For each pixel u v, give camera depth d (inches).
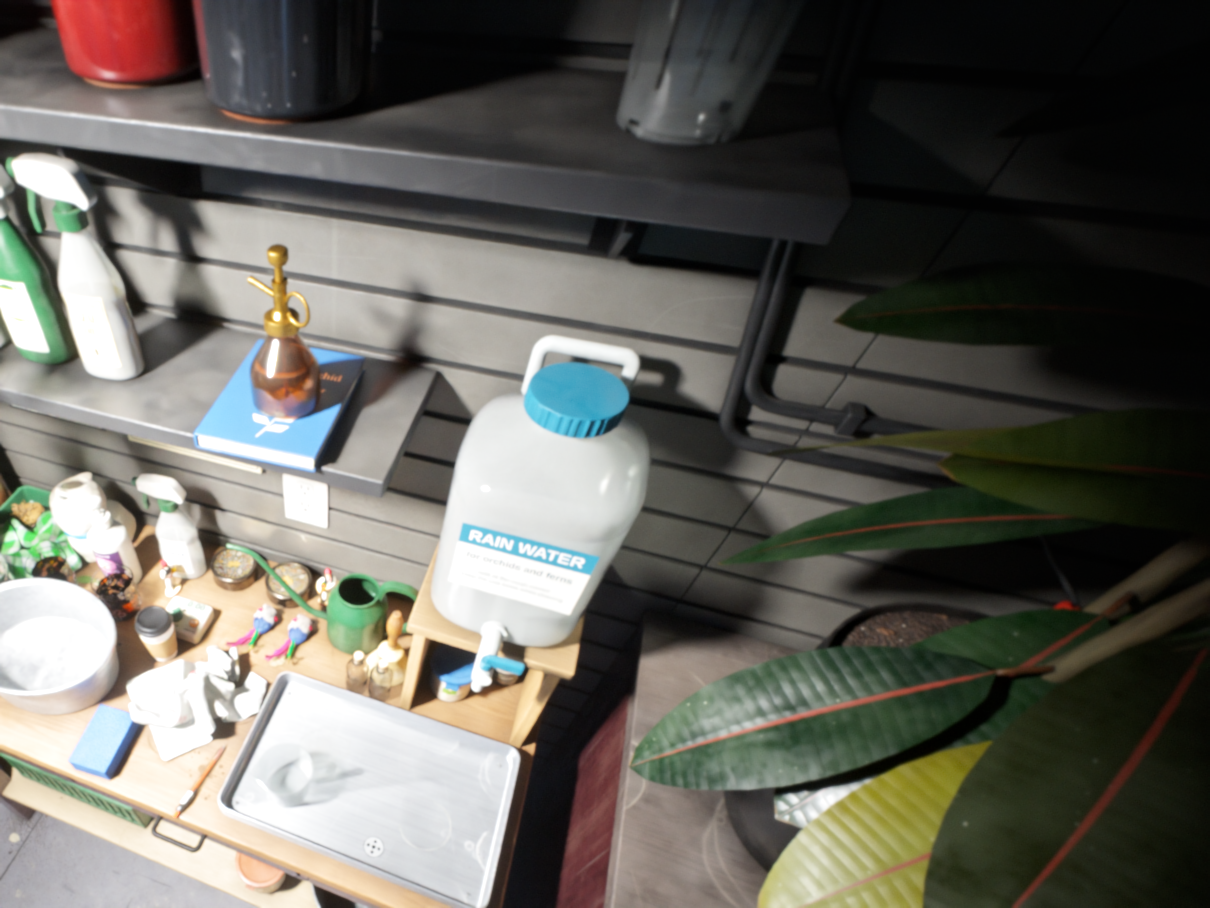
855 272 22.85
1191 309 15.72
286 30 16.85
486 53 22.09
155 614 41.95
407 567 44.54
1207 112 17.38
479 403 32.59
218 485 45.50
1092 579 27.83
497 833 36.81
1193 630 17.71
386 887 35.47
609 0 20.01
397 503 40.18
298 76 17.68
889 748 20.06
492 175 17.03
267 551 49.37
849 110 19.87
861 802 20.53
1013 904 15.52
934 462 26.73
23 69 22.93
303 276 31.25
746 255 23.67
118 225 32.61
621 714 37.74
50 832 71.87
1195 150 17.94
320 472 27.94
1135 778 14.76
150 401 30.88
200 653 45.05
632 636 40.78
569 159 16.65
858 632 25.82
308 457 26.94
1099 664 15.44
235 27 17.04
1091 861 14.82
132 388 31.56
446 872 35.68
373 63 22.19
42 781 65.08
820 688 22.09
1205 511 14.24
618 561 37.03
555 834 44.68
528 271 26.93
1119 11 16.76
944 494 22.53
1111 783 14.94
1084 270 17.09
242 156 19.07
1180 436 15.61
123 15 19.50
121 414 30.33
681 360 27.33
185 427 29.61
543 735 54.65
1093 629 19.32
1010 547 28.10
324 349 33.14
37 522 51.62
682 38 20.05
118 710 40.95
